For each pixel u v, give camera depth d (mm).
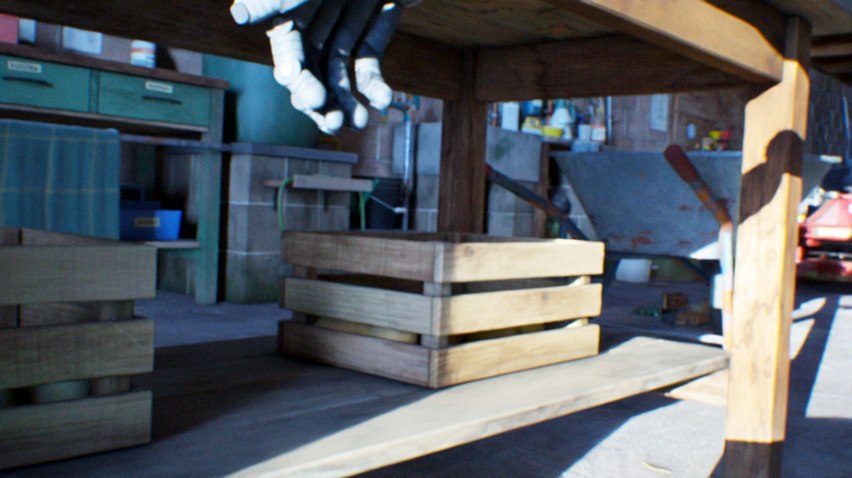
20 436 634
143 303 3325
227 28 1253
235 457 698
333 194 3761
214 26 1236
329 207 3753
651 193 2292
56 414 653
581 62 1517
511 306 1087
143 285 698
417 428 816
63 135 2804
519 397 972
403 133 4807
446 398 948
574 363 1207
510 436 1645
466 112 1669
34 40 3332
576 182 2419
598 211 2414
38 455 645
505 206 5012
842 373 2524
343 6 460
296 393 937
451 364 999
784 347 1314
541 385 1044
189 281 3684
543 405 950
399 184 4286
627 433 1711
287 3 412
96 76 2965
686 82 1390
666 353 1335
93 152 2878
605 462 1504
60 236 804
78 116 2930
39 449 645
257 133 3553
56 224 2819
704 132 7963
